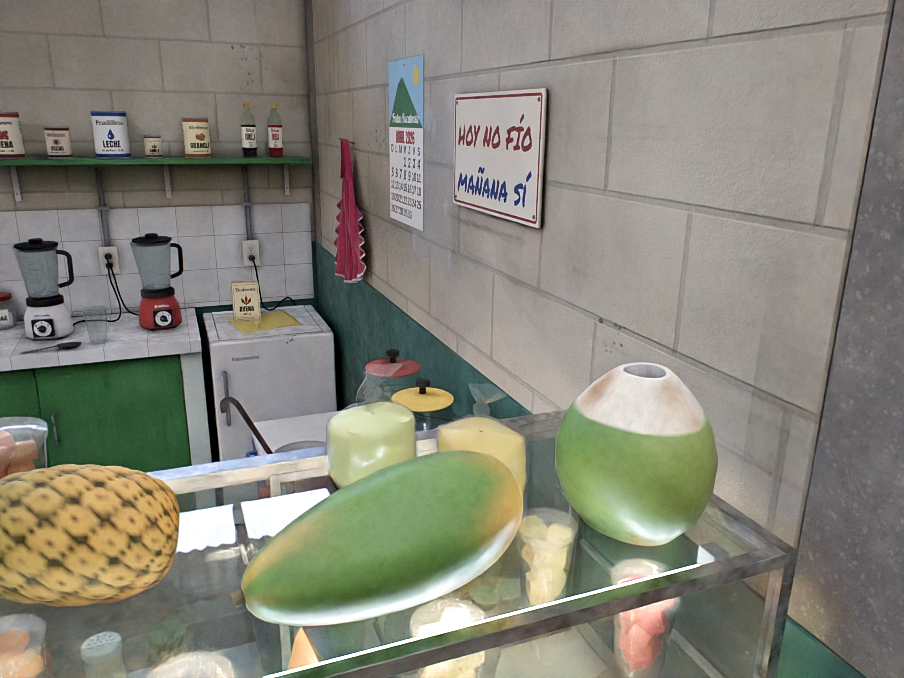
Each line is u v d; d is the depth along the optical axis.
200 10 2.924
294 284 3.370
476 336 1.642
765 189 0.810
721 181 0.872
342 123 2.640
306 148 3.231
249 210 3.181
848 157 0.708
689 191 0.927
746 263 0.847
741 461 0.887
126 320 3.005
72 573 0.567
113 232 3.021
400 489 0.587
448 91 1.656
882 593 0.720
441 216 1.777
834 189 0.726
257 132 3.135
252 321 3.086
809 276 0.765
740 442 0.885
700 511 0.690
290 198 3.266
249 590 0.551
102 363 2.683
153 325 2.848
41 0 2.719
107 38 2.832
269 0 3.009
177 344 2.734
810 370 0.776
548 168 1.261
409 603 0.589
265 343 2.850
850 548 0.750
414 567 0.564
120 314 2.960
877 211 0.685
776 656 0.747
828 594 0.782
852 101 0.698
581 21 1.121
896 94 0.656
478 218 1.567
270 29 3.041
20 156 2.718
